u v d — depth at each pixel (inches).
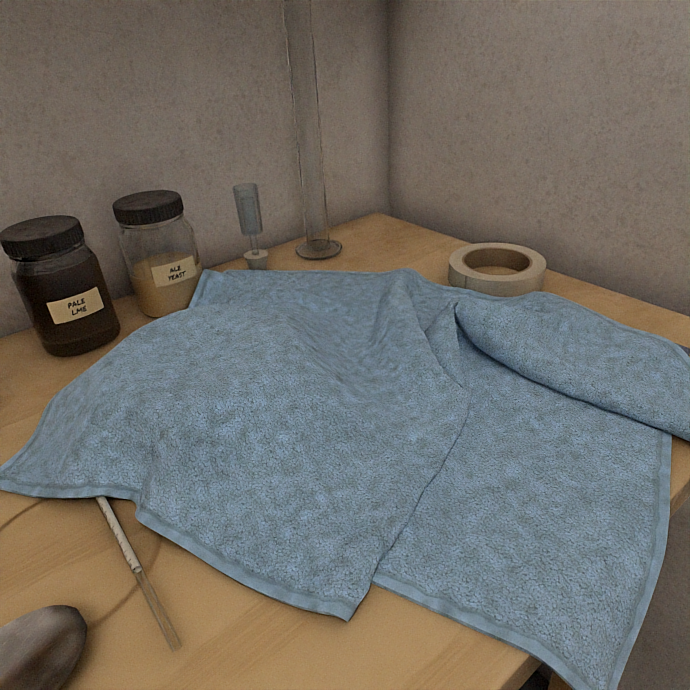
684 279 22.23
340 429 15.42
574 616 11.49
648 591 12.42
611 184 23.11
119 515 14.62
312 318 20.38
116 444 15.09
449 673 10.70
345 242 30.34
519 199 27.06
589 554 12.53
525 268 25.18
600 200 23.76
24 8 19.67
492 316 18.37
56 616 11.82
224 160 26.80
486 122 26.87
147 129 23.95
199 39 23.80
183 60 23.74
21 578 13.15
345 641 11.36
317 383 16.04
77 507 14.95
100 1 21.00
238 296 23.27
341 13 27.57
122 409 14.89
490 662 10.83
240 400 14.69
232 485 13.97
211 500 13.78
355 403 16.09
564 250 26.13
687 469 14.77
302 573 12.42
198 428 14.19
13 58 20.04
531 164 25.77
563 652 11.01
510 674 10.67
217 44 24.36
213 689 10.72
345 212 33.10
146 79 23.11
